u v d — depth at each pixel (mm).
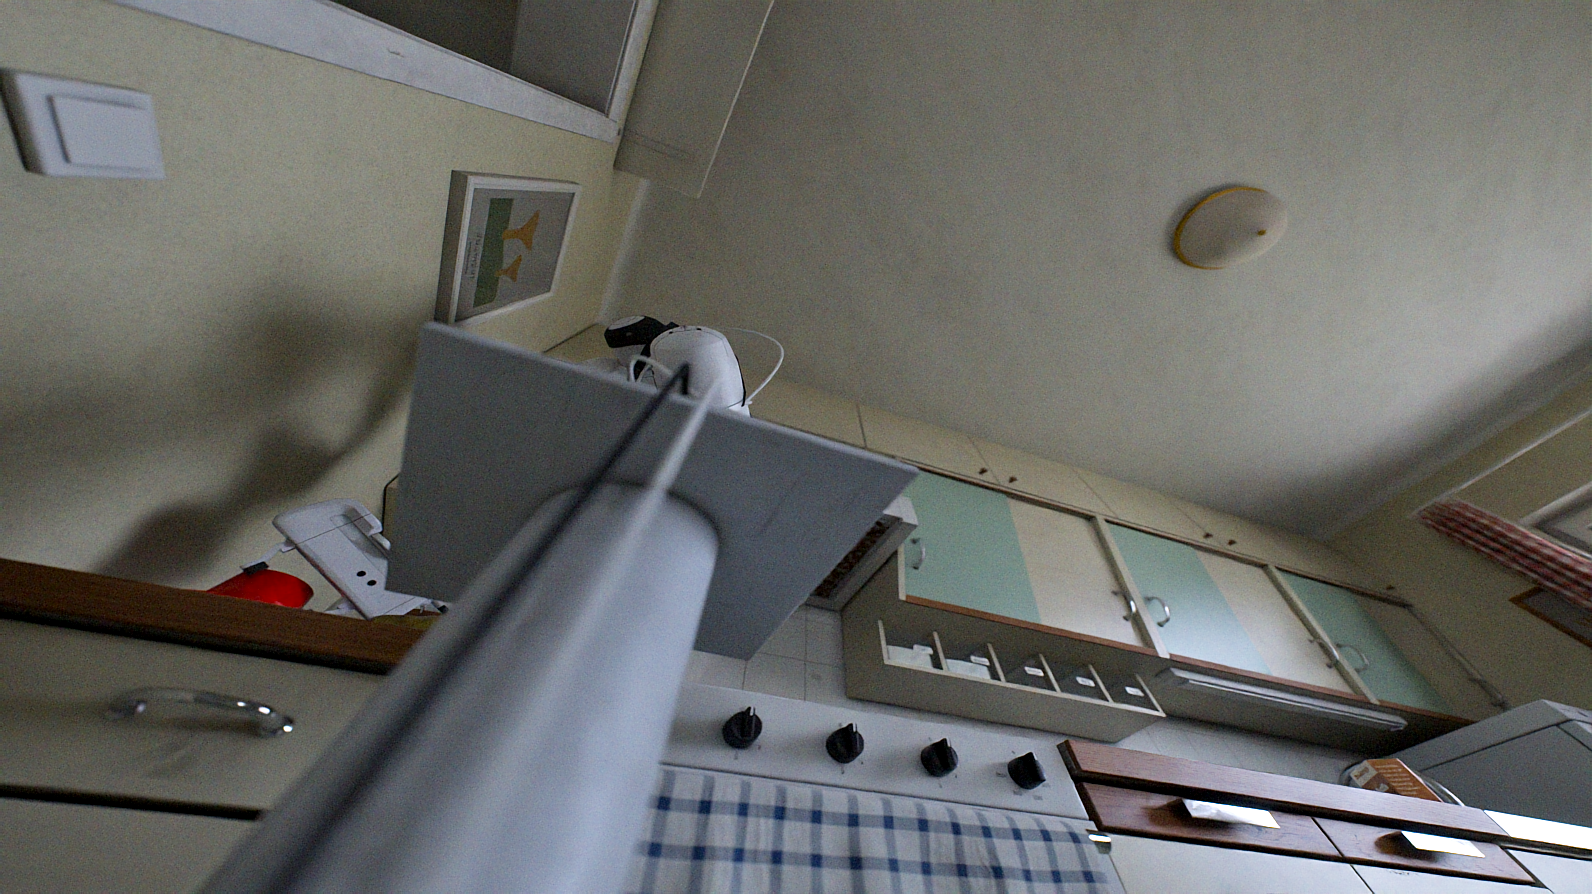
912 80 1486
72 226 403
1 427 420
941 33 1424
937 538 1486
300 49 485
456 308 925
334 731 437
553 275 1262
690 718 547
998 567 1482
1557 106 1543
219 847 357
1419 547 2272
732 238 1741
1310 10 1404
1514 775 1448
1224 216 1615
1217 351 2015
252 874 168
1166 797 675
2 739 368
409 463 380
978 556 1488
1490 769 1489
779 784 513
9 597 427
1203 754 1523
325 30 498
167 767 384
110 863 335
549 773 207
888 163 1612
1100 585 1601
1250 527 2394
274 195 541
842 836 440
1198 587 1756
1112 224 1728
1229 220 1606
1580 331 1982
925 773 583
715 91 1249
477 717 216
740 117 1535
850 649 1368
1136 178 1646
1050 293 1868
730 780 448
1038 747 670
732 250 1765
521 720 111
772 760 537
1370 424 2232
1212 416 2198
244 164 499
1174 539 1925
